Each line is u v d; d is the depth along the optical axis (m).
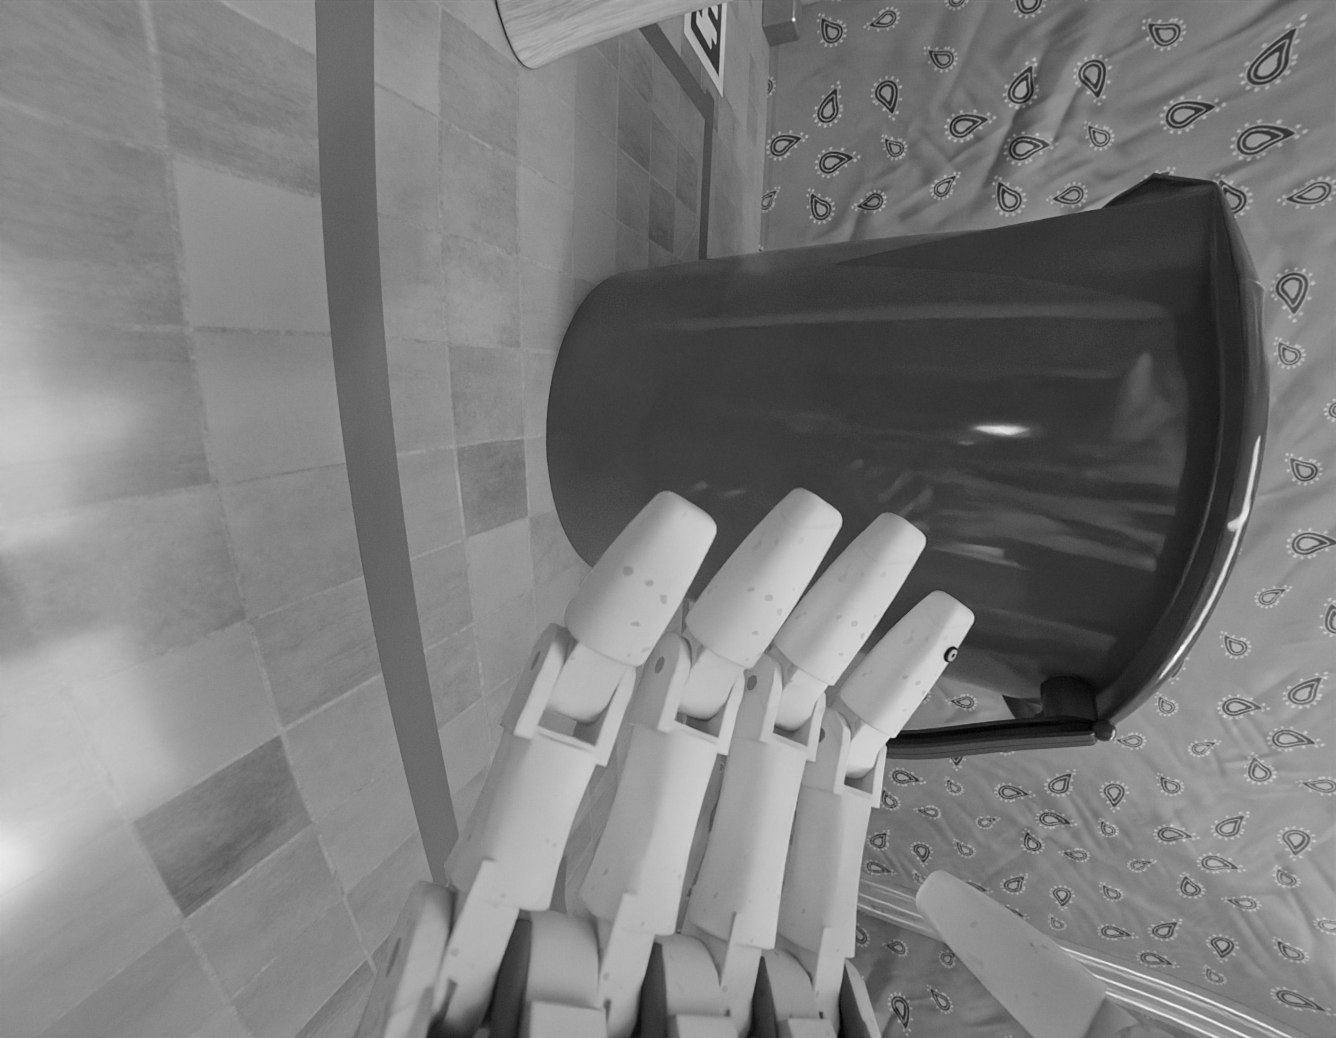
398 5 0.124
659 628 0.063
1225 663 0.413
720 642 0.070
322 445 0.134
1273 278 0.333
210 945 0.114
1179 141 0.337
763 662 0.084
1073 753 0.501
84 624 0.087
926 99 0.414
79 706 0.087
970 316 0.150
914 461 0.154
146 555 0.097
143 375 0.092
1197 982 0.488
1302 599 0.373
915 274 0.167
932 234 0.190
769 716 0.077
